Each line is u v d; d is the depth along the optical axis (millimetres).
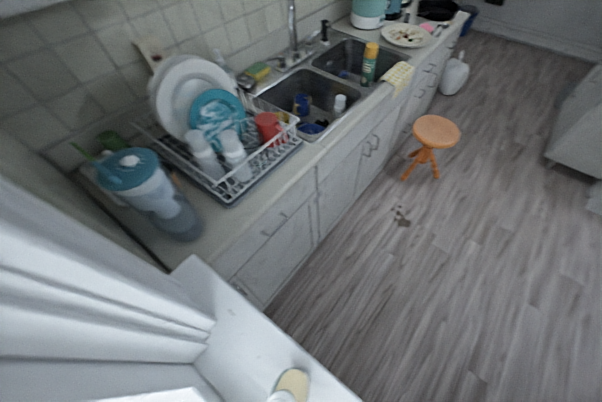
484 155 2207
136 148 569
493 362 1346
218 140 847
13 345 164
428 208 1884
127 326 248
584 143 1855
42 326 173
